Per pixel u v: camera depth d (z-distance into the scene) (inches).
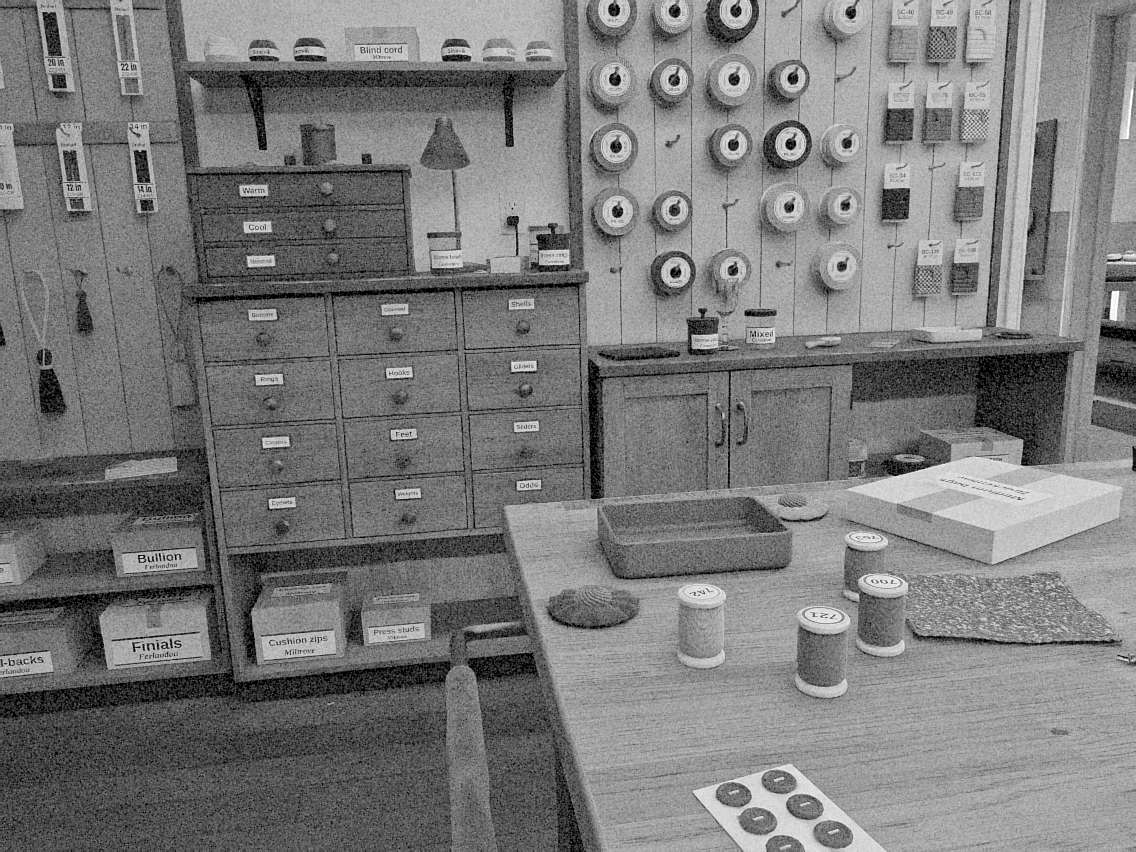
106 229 89.55
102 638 97.60
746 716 19.80
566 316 85.86
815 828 15.78
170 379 93.58
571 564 29.28
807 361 87.91
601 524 30.25
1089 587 26.20
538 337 85.85
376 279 81.18
